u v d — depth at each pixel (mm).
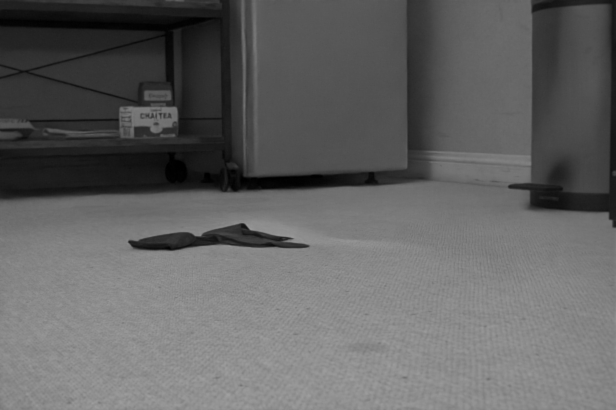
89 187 2611
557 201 1853
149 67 2743
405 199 2127
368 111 2496
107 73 2685
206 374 701
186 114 2738
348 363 727
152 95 2567
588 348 762
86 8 2189
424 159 2773
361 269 1170
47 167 2614
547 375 685
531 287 1034
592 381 668
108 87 2690
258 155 2352
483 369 704
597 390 646
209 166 2607
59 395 650
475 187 2450
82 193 2405
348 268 1179
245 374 700
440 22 2687
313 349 772
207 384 674
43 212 1928
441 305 943
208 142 2363
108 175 2696
